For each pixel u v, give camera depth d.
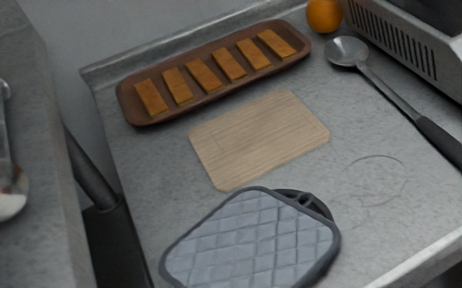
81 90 0.972
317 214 0.603
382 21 0.826
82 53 0.942
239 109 0.828
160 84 0.928
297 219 0.602
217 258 0.575
